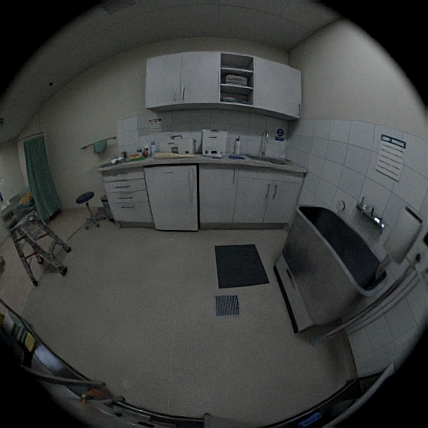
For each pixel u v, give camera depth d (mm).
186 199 1455
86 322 607
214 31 593
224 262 1325
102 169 1185
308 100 913
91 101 1063
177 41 733
